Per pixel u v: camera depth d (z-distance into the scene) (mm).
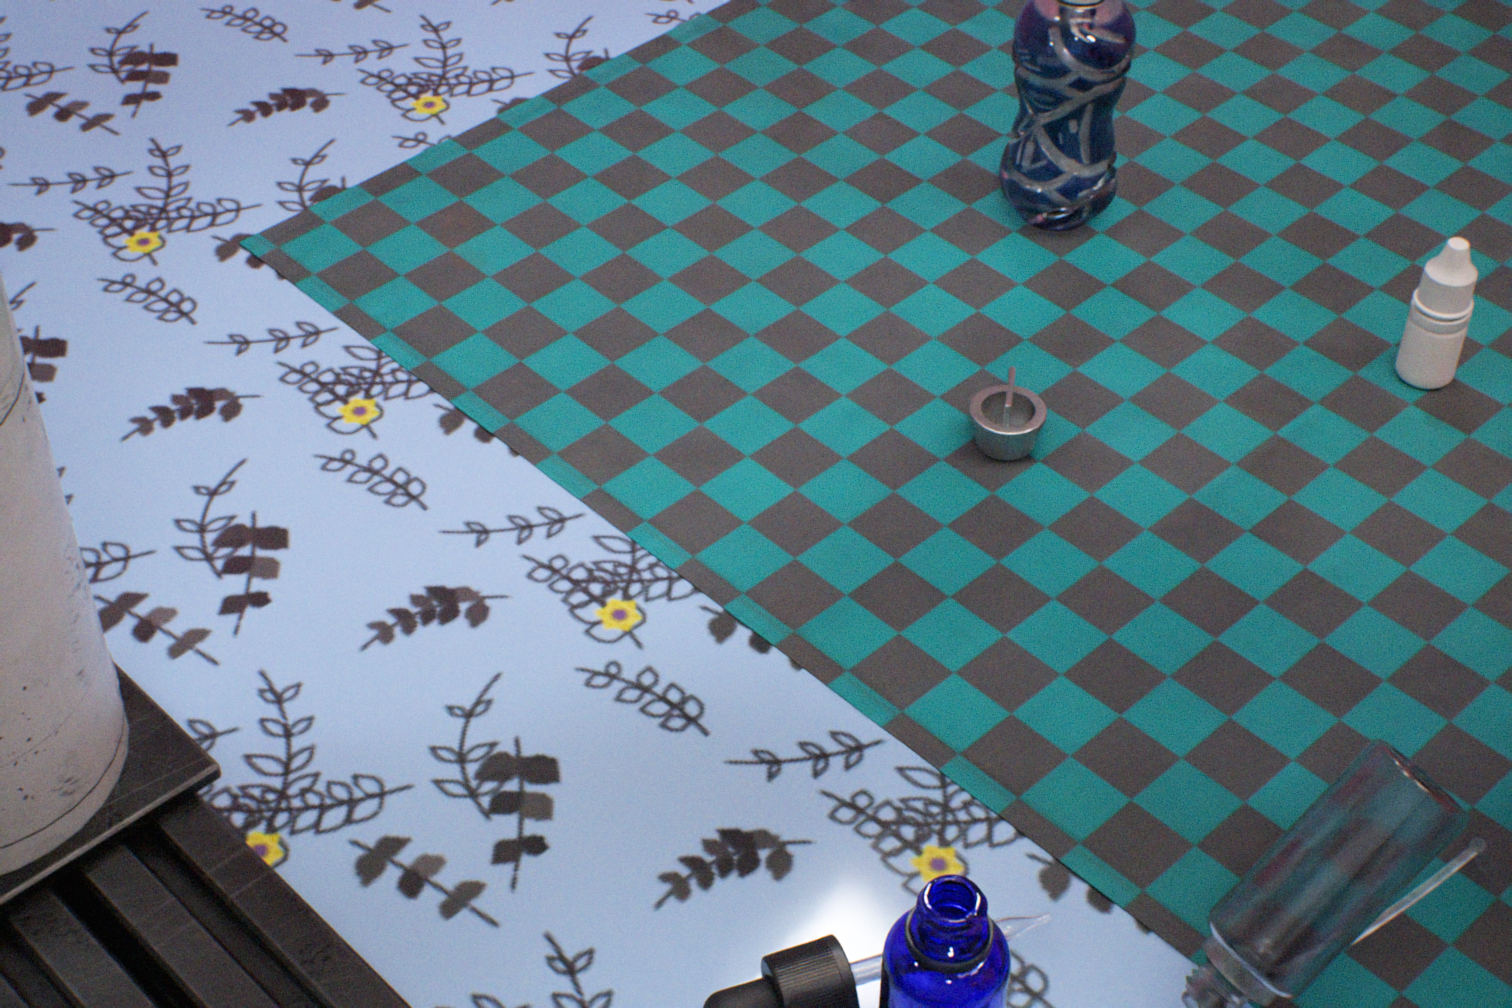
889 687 713
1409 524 766
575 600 742
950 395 816
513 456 794
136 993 583
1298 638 727
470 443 800
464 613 738
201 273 873
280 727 703
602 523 769
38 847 605
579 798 681
